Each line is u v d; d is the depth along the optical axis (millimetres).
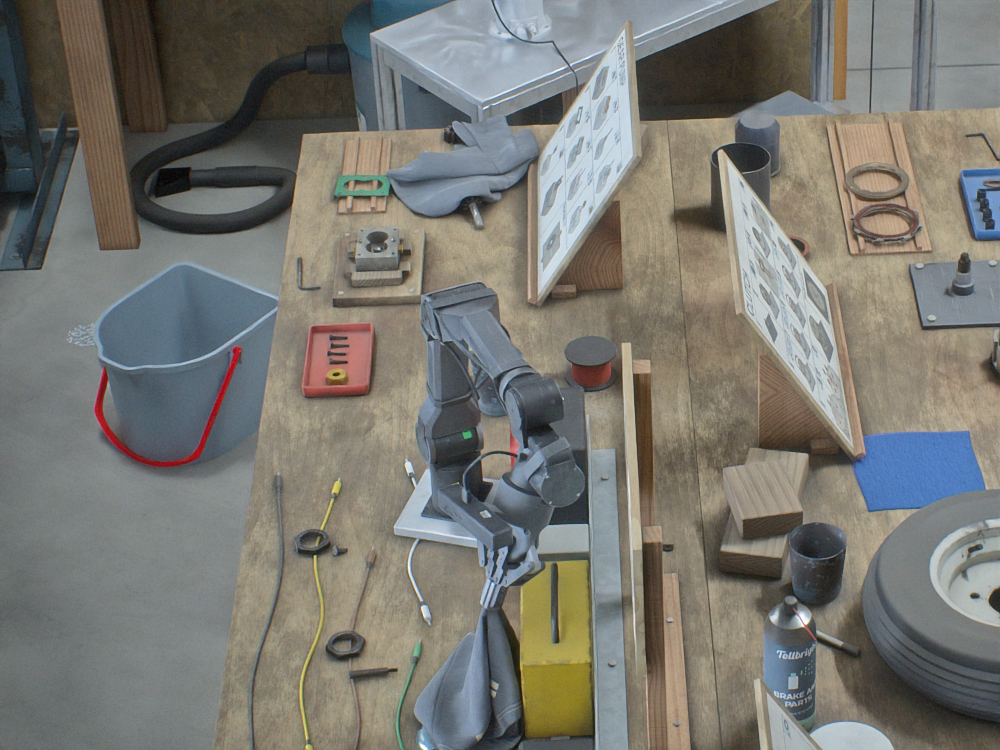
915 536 3403
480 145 4442
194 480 5097
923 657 3247
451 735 3229
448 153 4373
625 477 3706
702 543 3580
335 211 4319
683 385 3894
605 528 3603
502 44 5013
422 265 4158
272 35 6156
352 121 6282
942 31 6643
